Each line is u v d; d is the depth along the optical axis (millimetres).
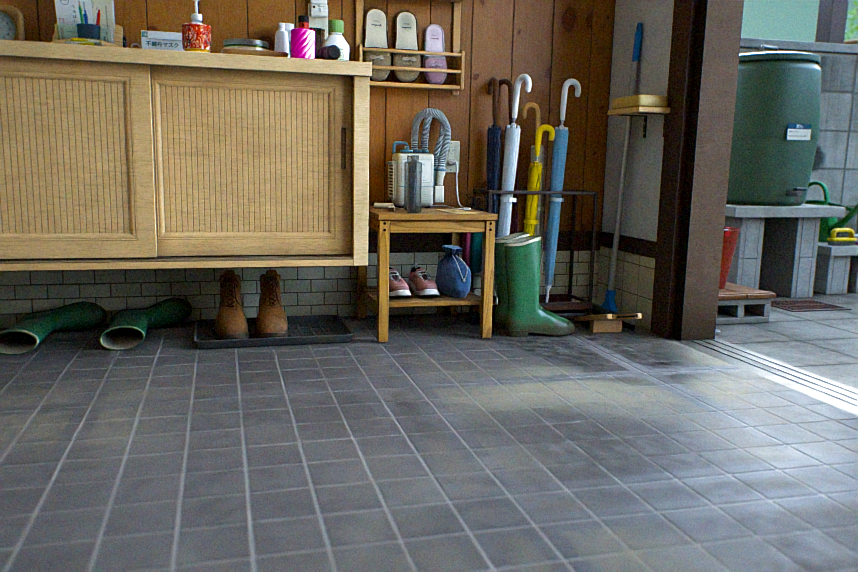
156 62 2174
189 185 2307
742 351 2515
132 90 2193
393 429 1723
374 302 2600
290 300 2865
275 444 1623
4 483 1409
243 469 1487
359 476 1465
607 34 3029
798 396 2046
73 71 2146
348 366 2240
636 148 2883
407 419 1792
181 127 2276
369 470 1497
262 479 1443
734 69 2539
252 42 2529
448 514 1316
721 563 1180
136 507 1321
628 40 2926
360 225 2416
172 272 2738
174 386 2012
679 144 2591
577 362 2338
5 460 1513
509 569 1144
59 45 2105
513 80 2957
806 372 2279
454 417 1813
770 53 3376
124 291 2706
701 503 1384
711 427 1786
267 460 1533
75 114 2172
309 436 1670
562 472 1504
